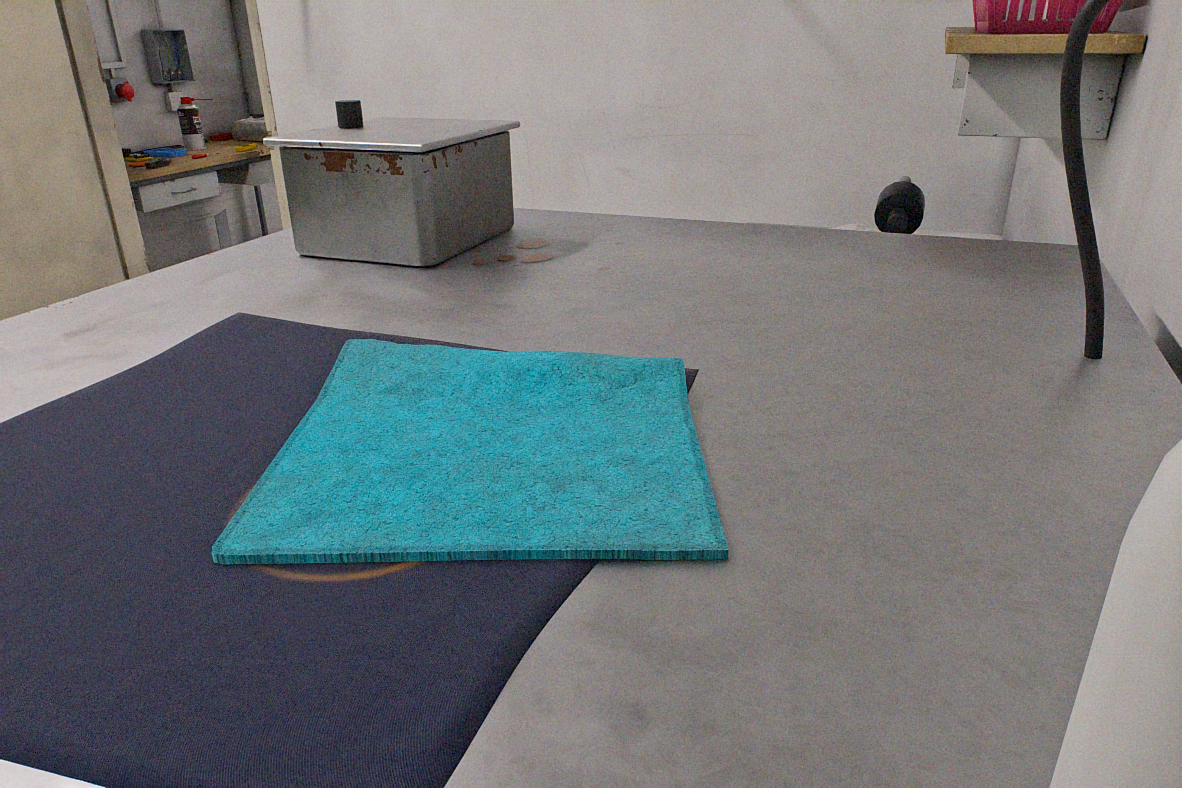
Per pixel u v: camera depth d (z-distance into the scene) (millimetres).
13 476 365
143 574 298
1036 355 480
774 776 215
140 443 392
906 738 226
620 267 666
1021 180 1828
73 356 501
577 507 327
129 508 339
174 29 4178
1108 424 398
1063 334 511
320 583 292
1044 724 230
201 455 380
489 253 713
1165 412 409
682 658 256
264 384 455
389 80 2519
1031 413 410
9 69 2745
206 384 456
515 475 350
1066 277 623
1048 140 1510
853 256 687
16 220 2834
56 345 519
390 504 331
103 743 227
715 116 2214
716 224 802
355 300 596
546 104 2370
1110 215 944
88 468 371
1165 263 716
